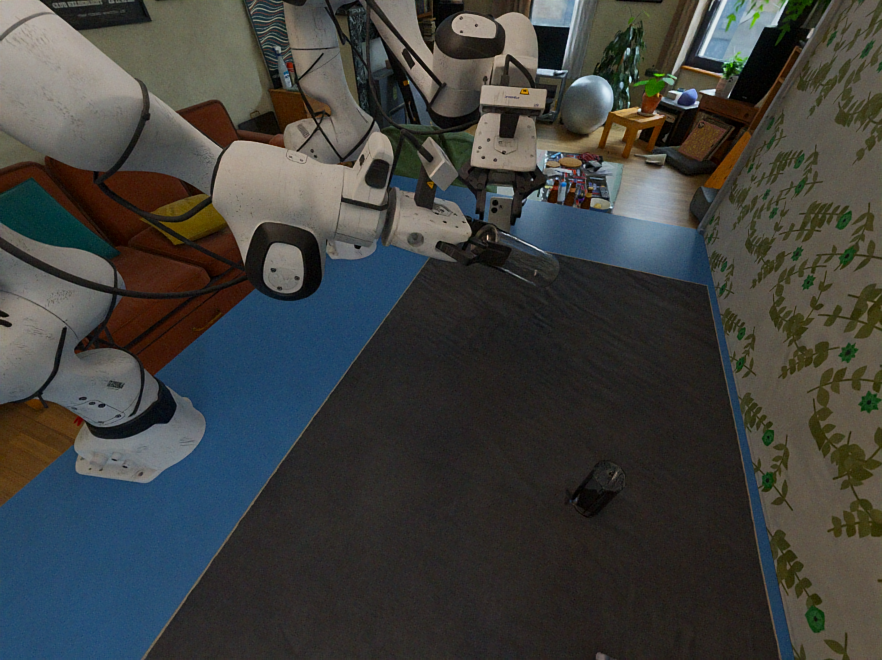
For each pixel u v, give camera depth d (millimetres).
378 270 1131
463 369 867
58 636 523
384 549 604
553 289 1079
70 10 1769
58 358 477
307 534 618
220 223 1948
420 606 552
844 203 674
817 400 607
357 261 1162
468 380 845
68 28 302
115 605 548
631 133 3814
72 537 610
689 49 4279
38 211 1586
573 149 4139
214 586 565
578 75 4915
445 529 626
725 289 1030
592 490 646
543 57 4390
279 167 377
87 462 689
